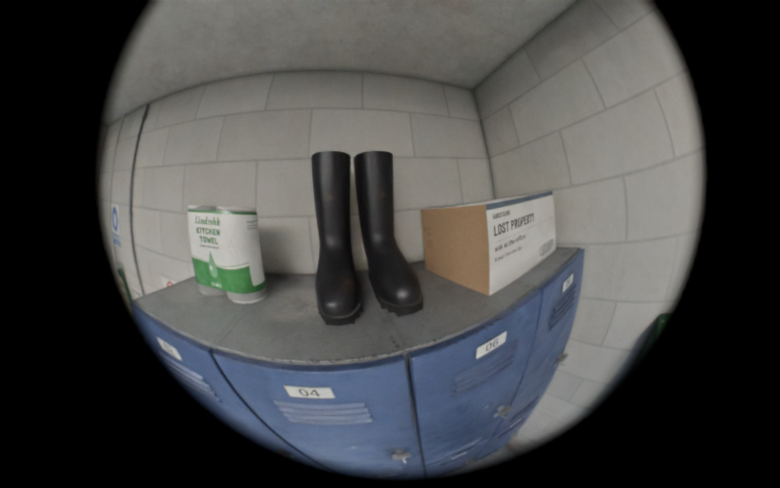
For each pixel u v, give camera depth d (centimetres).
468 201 77.4
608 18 16.9
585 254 36.9
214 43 32.9
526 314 24.0
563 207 48.1
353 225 61.1
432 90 83.8
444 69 76.7
